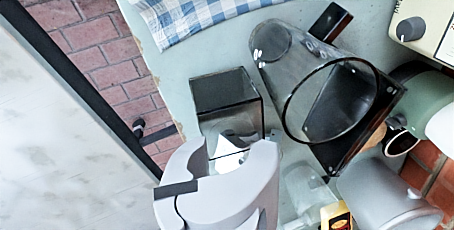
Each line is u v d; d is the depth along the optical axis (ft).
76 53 3.591
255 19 0.976
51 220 1.363
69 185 1.241
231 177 0.584
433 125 1.121
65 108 0.989
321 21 1.001
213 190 0.548
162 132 3.983
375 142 1.534
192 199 0.527
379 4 1.065
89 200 1.340
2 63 0.840
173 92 1.085
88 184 1.267
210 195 0.535
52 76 0.909
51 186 1.216
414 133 1.213
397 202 1.489
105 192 1.332
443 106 1.099
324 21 0.986
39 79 0.899
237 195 0.529
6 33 0.791
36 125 1.004
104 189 1.316
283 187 1.755
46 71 0.891
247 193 0.533
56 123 1.020
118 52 3.727
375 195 1.574
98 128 1.082
